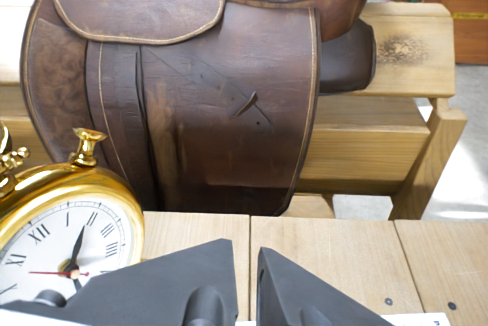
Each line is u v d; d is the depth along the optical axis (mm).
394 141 520
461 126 485
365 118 526
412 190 559
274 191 513
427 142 513
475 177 1485
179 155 469
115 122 440
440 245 344
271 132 429
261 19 392
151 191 506
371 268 326
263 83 405
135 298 67
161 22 394
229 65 400
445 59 483
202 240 346
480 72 2090
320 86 421
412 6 507
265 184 504
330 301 86
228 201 530
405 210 586
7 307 55
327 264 328
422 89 479
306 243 344
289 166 478
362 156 545
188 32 391
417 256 336
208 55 400
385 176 577
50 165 217
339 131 509
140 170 477
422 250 340
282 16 387
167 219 363
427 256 336
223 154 465
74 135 435
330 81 415
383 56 485
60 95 405
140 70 404
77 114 421
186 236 349
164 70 406
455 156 1575
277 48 390
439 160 522
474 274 323
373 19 491
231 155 466
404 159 547
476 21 1924
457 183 1460
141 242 278
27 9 499
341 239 348
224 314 68
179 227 356
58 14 404
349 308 84
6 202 192
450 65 482
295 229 356
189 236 349
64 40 397
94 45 404
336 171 572
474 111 1815
